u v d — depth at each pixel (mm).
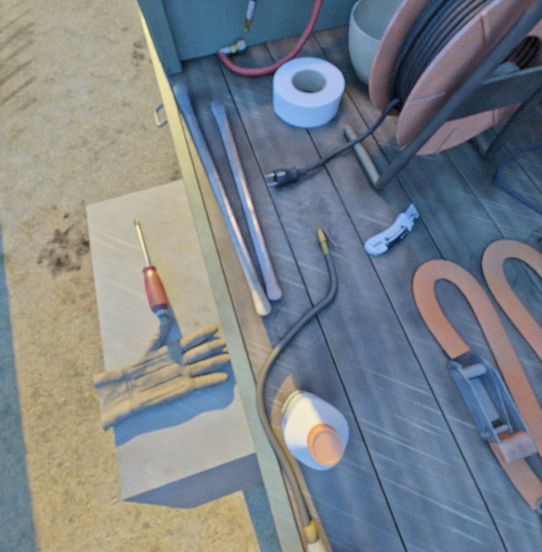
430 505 391
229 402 488
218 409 485
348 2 693
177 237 596
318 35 729
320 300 492
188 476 454
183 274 568
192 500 599
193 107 648
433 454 412
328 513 389
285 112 609
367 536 380
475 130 520
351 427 425
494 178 532
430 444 416
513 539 375
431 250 521
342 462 410
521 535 376
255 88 667
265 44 724
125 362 512
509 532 378
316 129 621
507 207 551
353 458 411
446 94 407
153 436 471
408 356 459
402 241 528
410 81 436
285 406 409
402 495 395
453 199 558
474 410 417
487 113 482
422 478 402
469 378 425
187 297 552
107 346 522
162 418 481
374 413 431
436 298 490
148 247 589
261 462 410
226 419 479
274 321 480
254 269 499
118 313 543
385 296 493
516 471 399
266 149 604
